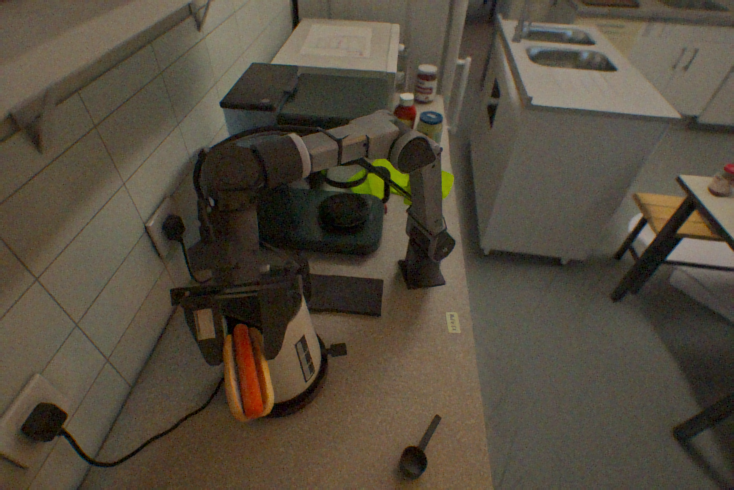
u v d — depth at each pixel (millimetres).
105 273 594
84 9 272
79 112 519
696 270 2182
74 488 569
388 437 640
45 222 481
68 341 534
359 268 905
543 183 1786
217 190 416
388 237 983
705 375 1728
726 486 1415
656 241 1716
